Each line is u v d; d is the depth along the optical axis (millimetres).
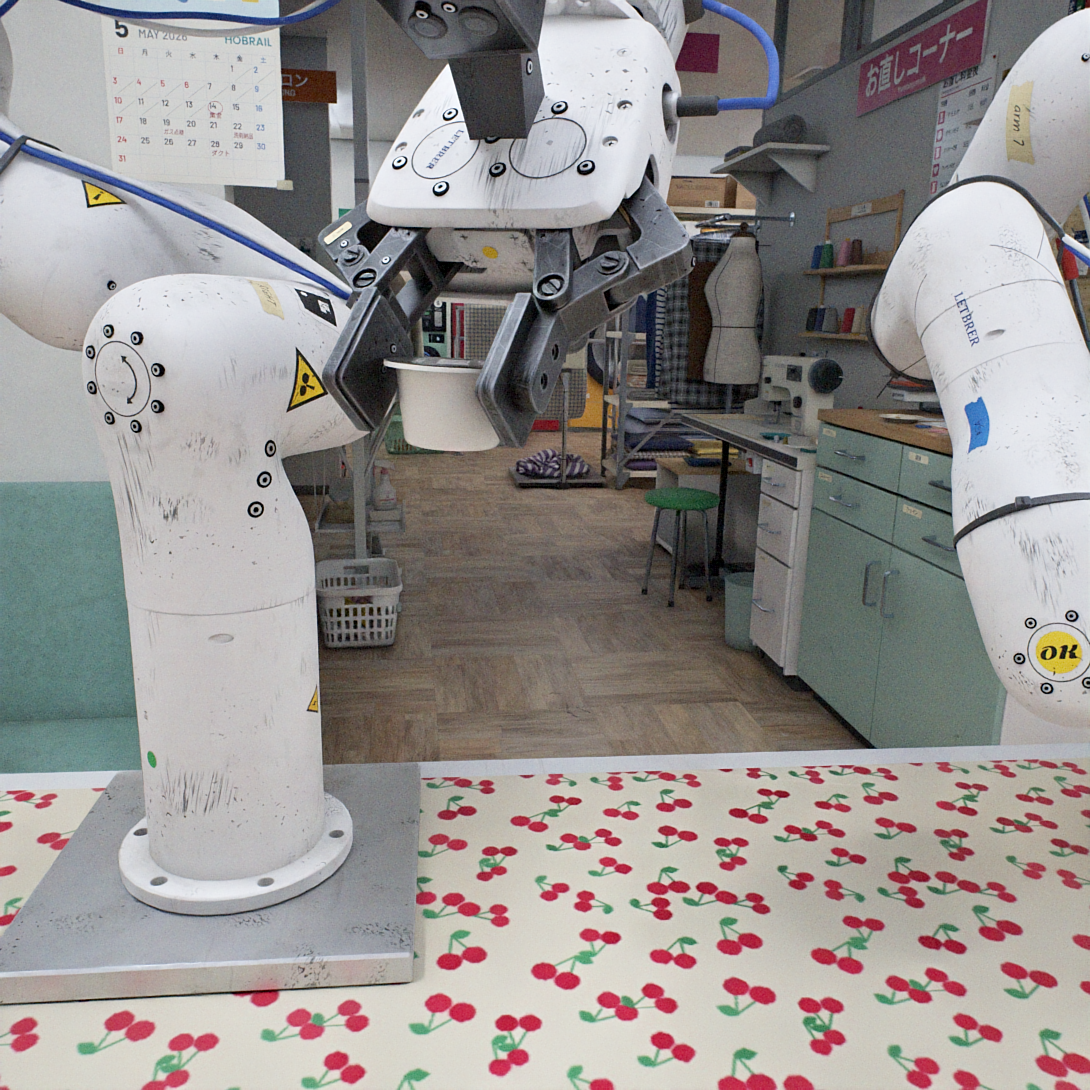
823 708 2836
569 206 312
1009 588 484
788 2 4332
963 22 2842
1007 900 538
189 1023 432
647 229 317
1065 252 1773
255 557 462
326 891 504
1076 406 520
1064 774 691
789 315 4194
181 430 430
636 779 669
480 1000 451
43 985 439
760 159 4014
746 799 645
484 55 314
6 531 1687
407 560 4420
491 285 365
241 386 433
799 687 2957
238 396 433
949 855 582
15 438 1775
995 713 1915
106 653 1718
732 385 4083
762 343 4516
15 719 1700
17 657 1697
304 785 511
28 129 1656
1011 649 482
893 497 2305
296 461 5879
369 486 4075
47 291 462
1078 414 514
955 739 2057
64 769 1523
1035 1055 424
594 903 527
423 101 362
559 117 329
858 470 2483
